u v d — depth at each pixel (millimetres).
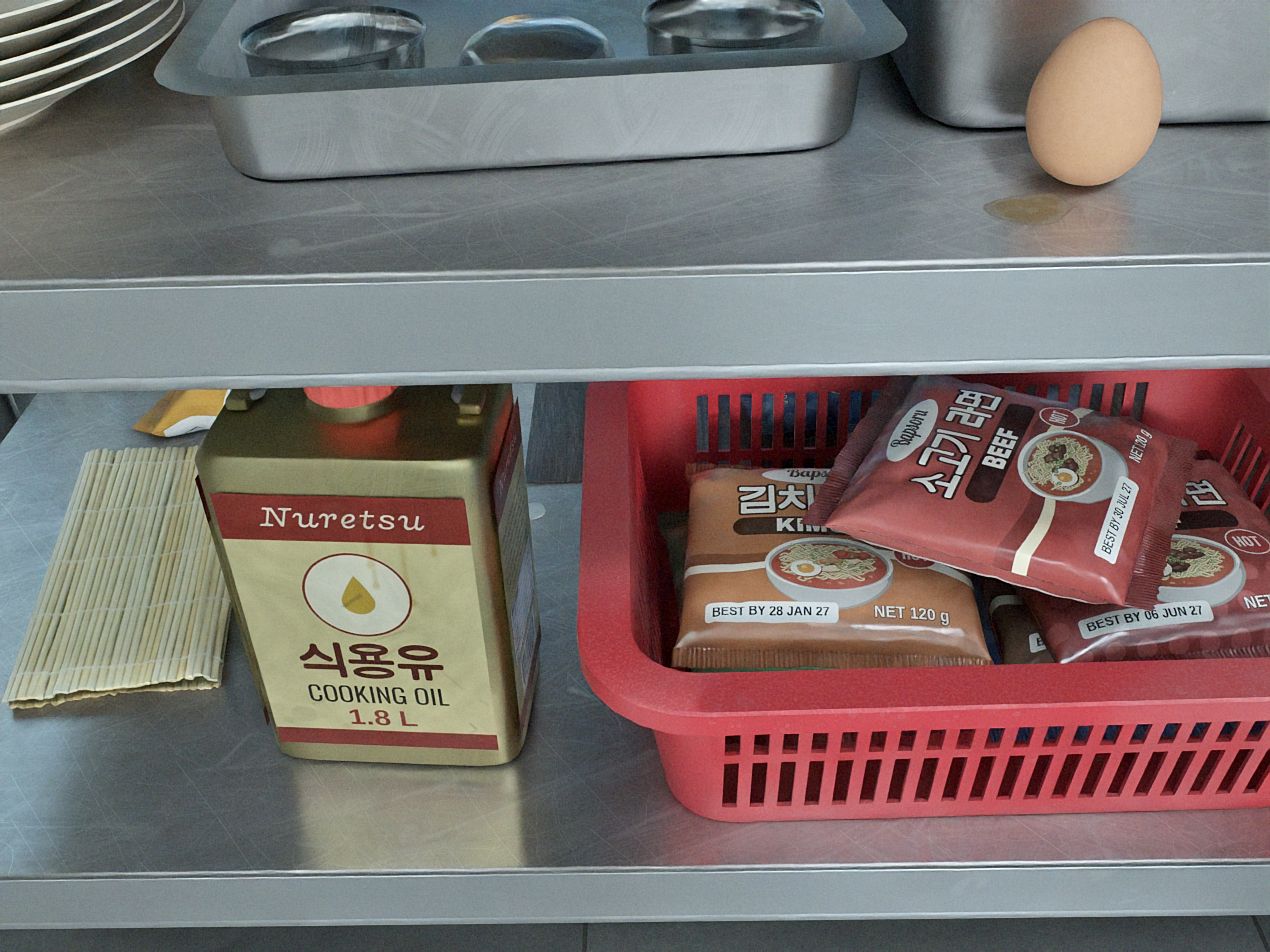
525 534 639
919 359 427
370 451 540
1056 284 410
